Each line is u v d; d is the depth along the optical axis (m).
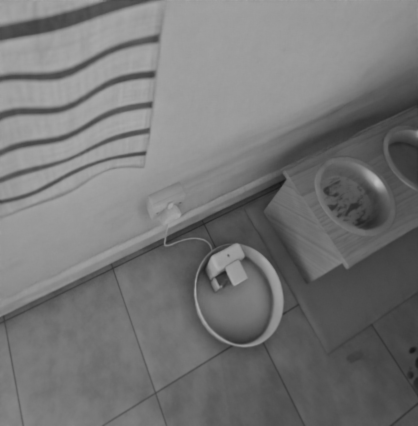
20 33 0.313
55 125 0.418
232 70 0.678
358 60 0.909
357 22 0.759
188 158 0.887
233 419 0.984
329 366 1.067
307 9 0.640
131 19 0.360
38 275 1.020
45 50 0.334
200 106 0.724
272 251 1.240
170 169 0.887
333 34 0.751
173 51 0.561
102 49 0.371
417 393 1.044
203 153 0.905
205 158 0.935
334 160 1.124
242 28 0.596
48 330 1.071
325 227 1.005
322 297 1.168
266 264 1.154
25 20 0.307
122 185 0.833
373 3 0.730
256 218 1.301
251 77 0.730
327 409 1.009
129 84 0.441
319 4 0.645
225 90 0.722
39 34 0.320
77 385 1.003
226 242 1.249
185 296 1.146
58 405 0.977
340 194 1.132
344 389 1.038
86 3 0.323
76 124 0.435
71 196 0.761
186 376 1.031
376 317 1.146
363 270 1.224
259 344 1.086
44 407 0.972
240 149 0.999
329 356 1.081
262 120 0.918
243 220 1.297
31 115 0.399
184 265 1.198
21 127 0.410
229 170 1.087
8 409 0.965
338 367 1.067
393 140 1.229
